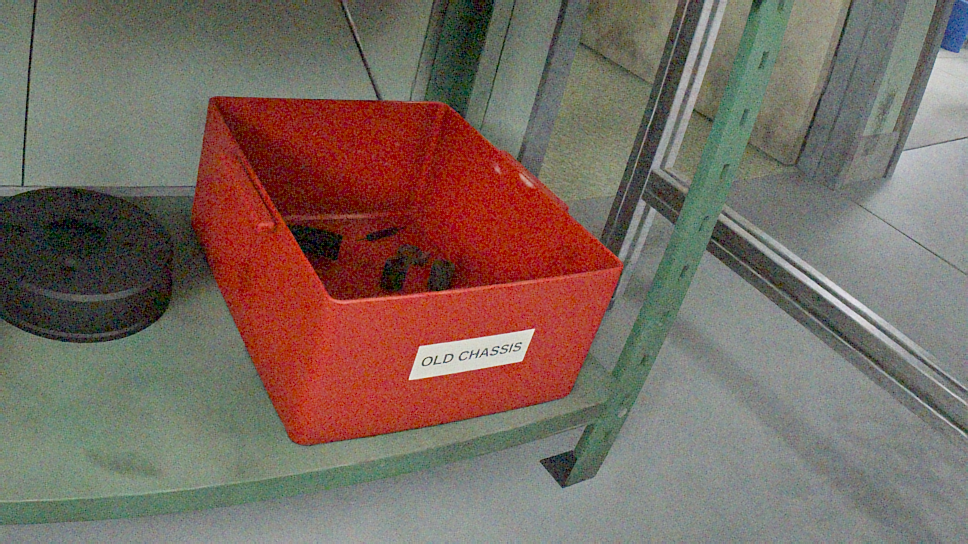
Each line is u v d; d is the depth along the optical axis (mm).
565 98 1893
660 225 1371
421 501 728
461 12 1041
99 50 894
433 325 627
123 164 949
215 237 826
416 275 895
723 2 984
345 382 615
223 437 623
